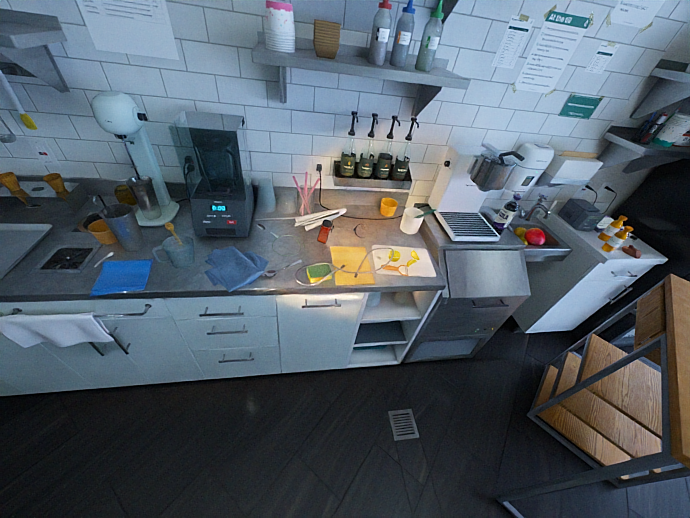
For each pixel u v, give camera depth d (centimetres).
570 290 170.2
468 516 130.2
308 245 126.0
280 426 148.0
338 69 92.8
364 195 154.7
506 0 105.2
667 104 131.9
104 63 101.6
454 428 158.3
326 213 123.9
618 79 131.7
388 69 94.9
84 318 96.2
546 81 127.6
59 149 119.2
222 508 121.7
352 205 157.2
